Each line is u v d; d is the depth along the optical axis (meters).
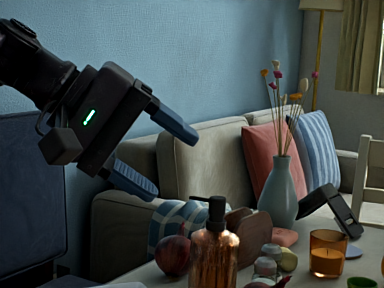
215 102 3.139
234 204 2.671
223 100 3.206
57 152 0.562
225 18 3.109
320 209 2.964
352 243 1.508
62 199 2.082
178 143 2.367
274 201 1.515
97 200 2.352
